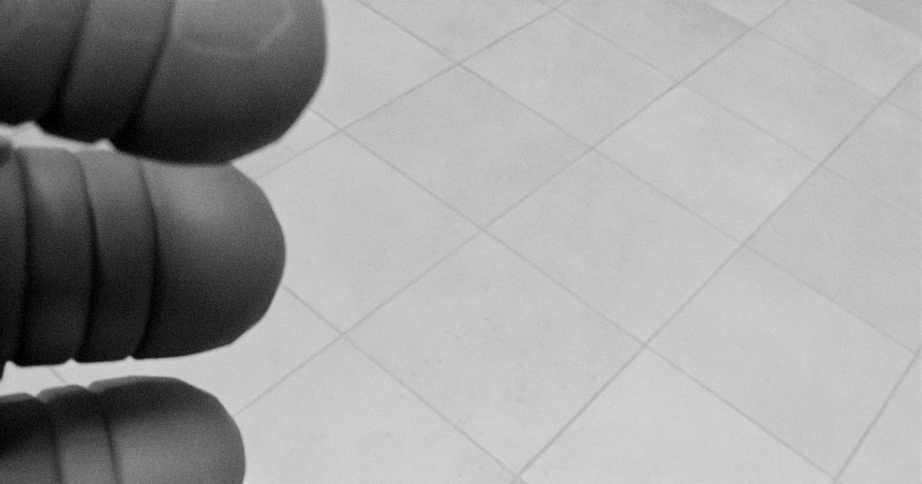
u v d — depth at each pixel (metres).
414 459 1.219
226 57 0.060
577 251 1.522
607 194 1.627
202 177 0.087
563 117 1.752
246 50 0.060
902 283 1.593
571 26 1.964
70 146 1.500
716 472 1.279
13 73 0.055
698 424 1.328
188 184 0.086
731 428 1.333
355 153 1.595
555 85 1.816
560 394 1.325
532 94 1.785
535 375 1.341
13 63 0.054
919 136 1.895
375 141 1.624
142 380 0.103
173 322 0.085
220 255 0.085
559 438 1.276
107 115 0.059
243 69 0.060
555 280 1.472
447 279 1.437
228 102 0.061
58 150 0.083
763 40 2.047
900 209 1.728
